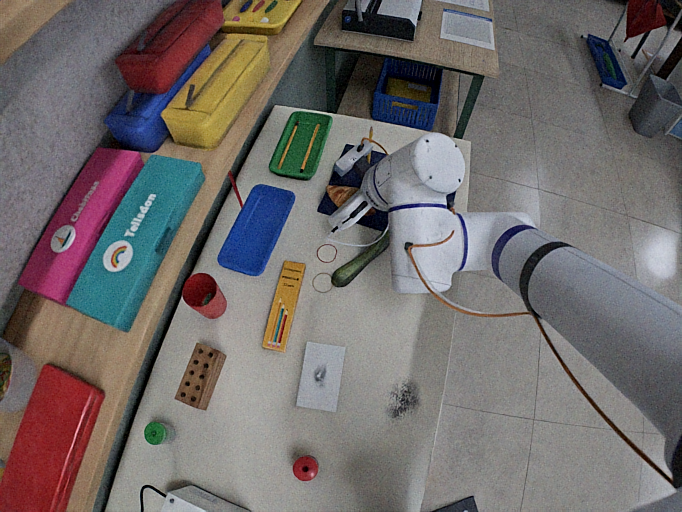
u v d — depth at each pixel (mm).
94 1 356
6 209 326
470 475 1221
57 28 321
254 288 771
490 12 1375
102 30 389
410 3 1219
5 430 291
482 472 1224
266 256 766
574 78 2364
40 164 361
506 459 1242
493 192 1828
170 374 682
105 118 427
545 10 2911
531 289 416
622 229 1731
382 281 778
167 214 382
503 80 2289
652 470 1156
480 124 2065
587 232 1719
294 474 554
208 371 640
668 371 207
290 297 742
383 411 655
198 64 495
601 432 1261
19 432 271
